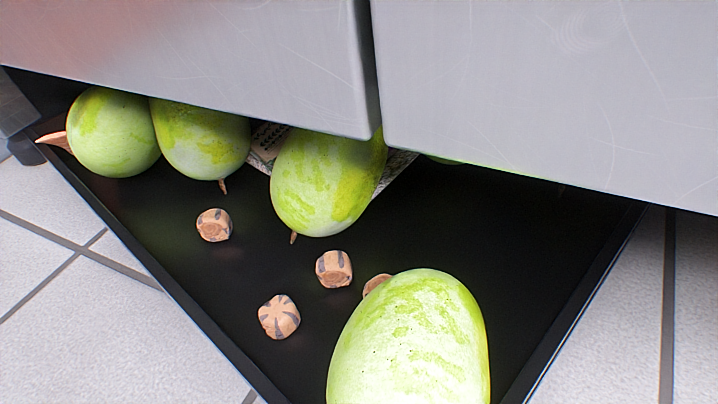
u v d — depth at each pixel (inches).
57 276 12.38
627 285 10.04
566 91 3.48
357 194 10.11
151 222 13.09
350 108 4.71
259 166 14.22
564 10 3.07
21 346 10.84
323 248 11.55
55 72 7.24
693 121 3.20
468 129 4.19
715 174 3.40
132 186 14.47
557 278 10.06
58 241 13.42
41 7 6.06
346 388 6.48
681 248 10.58
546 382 8.73
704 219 11.11
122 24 5.50
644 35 2.95
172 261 11.86
